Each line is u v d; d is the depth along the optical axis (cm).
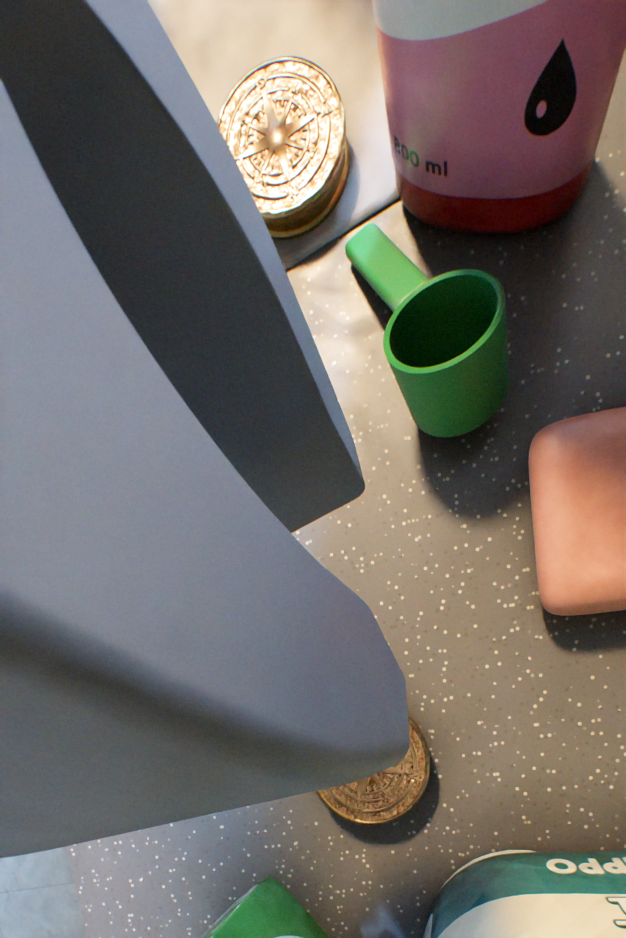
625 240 22.6
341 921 28.5
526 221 22.4
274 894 27.6
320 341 25.6
